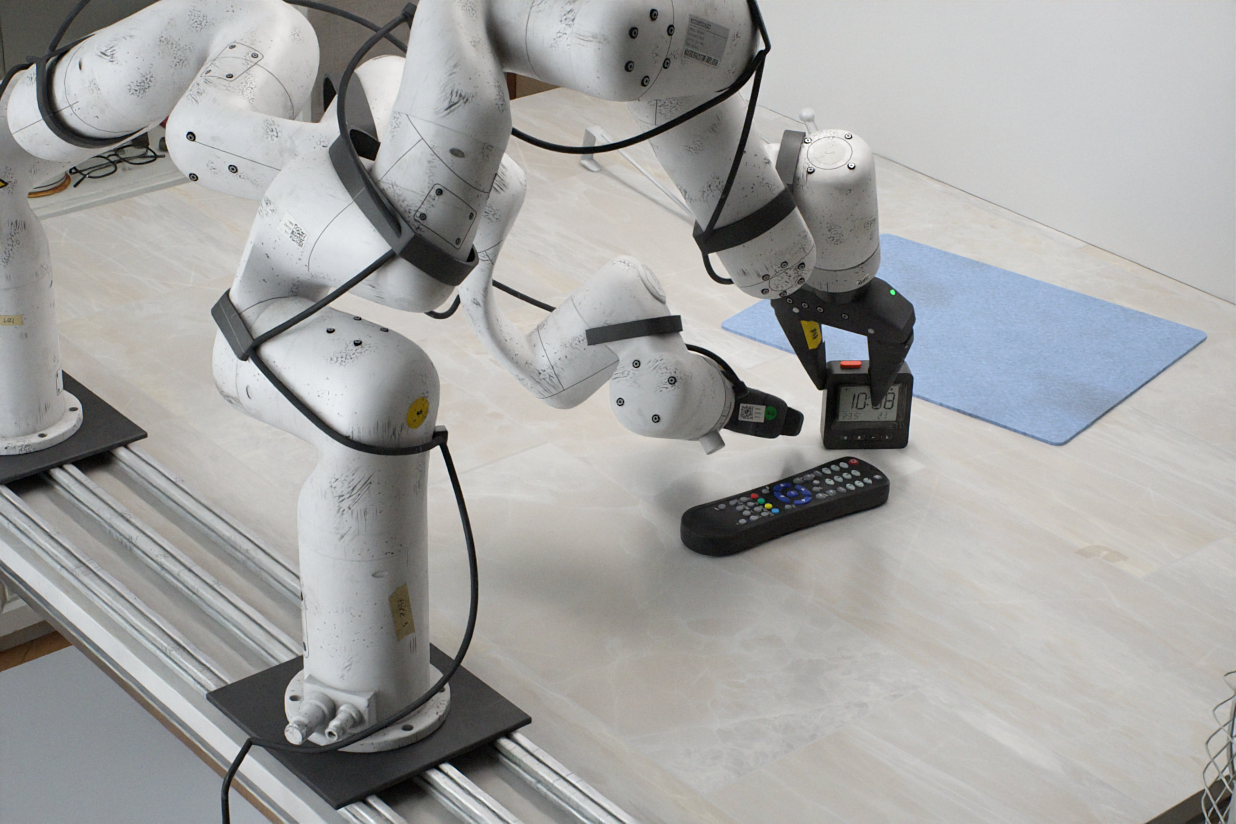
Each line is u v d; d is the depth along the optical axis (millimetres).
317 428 1672
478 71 1665
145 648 1936
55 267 2587
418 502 1721
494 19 1707
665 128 1795
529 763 1777
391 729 1783
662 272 2620
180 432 2263
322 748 1745
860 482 2165
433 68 1661
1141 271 2658
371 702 1764
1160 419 2342
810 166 1999
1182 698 1913
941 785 1801
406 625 1755
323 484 1690
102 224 2694
